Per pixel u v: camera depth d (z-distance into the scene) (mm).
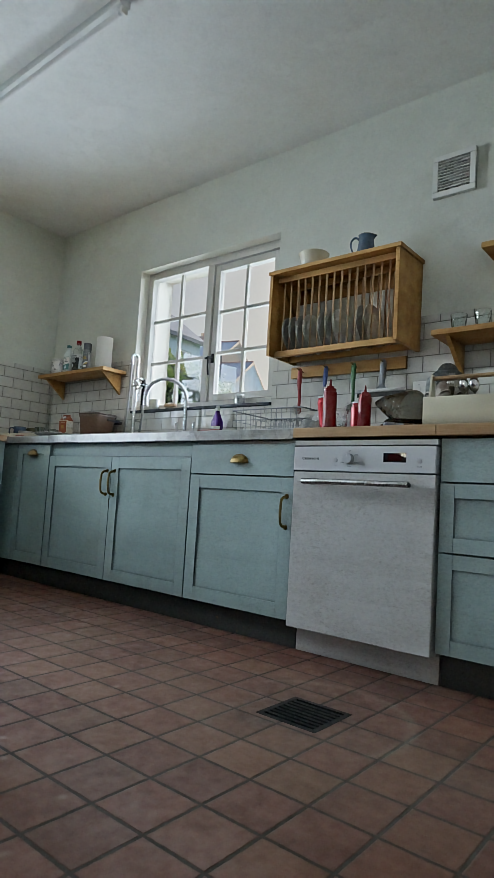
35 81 2970
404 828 1141
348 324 2982
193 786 1254
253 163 3585
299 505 2397
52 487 3548
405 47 2602
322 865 1010
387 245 2662
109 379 4104
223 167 3650
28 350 4584
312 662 2259
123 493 3140
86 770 1295
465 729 1671
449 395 2262
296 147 3388
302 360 3123
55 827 1074
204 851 1029
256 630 2579
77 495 3396
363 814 1183
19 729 1488
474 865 1036
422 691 1988
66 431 4368
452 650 1976
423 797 1267
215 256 3814
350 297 3060
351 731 1606
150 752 1403
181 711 1676
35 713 1597
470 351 2638
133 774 1290
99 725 1543
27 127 3360
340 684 2010
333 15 2454
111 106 3129
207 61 2760
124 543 3095
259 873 978
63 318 4733
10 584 3551
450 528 2020
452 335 2510
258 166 3559
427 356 2764
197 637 2538
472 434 1976
